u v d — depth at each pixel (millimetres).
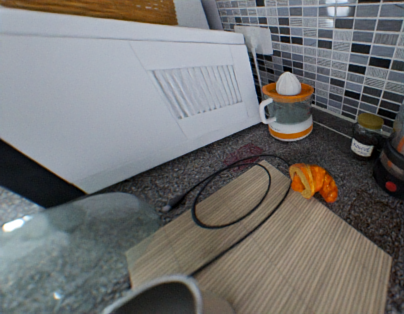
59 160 190
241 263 177
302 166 247
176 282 102
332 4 331
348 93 405
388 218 244
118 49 199
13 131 161
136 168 254
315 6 356
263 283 164
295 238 204
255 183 273
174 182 264
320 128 475
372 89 360
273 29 467
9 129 159
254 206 236
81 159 204
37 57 159
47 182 189
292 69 493
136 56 213
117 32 194
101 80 196
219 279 164
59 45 166
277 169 312
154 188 251
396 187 253
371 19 299
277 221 220
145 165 262
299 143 396
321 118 483
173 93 269
